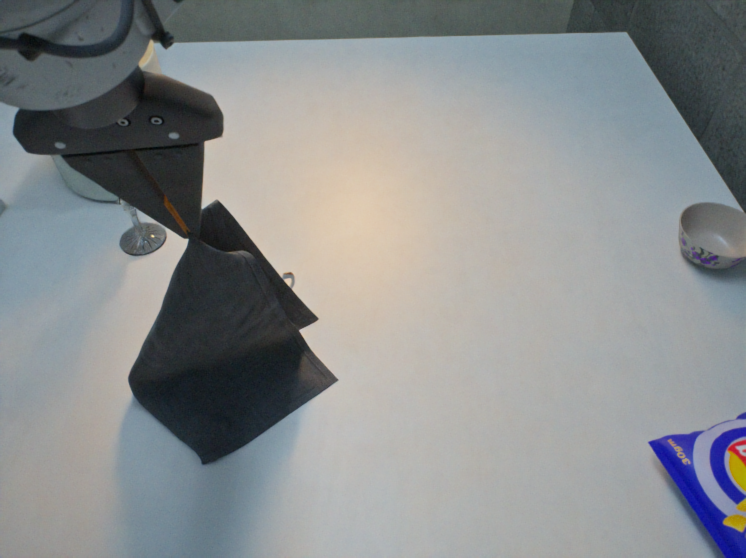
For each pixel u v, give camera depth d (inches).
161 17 10.78
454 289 29.05
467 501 22.31
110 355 26.70
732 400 24.98
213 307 21.01
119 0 9.69
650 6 46.59
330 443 23.87
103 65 10.05
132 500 22.44
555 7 63.00
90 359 26.56
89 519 21.99
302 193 33.74
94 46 9.14
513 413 24.67
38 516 22.07
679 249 30.67
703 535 21.45
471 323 27.70
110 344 27.08
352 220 32.27
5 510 22.23
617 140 36.73
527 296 28.72
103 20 9.53
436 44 44.60
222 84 41.23
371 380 25.75
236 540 21.46
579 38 45.02
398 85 40.97
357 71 42.20
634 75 41.57
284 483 22.82
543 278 29.46
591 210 32.64
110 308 28.44
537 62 42.81
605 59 43.00
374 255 30.57
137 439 24.04
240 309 21.61
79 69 9.81
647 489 22.56
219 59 43.42
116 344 27.08
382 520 21.88
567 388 25.42
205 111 13.11
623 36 45.17
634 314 27.97
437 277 29.56
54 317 28.12
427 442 23.86
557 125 37.80
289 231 31.75
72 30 9.21
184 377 24.98
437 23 63.88
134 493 22.61
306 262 30.28
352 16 62.98
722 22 37.75
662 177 34.40
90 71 9.96
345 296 28.81
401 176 34.64
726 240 30.29
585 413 24.64
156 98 12.44
